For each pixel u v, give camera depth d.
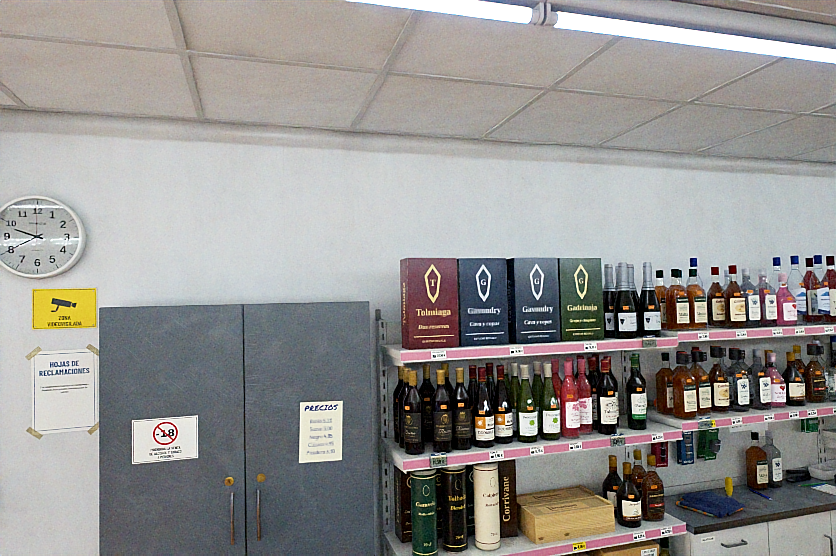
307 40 1.507
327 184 2.253
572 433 2.102
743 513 2.325
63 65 1.622
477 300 2.044
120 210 2.029
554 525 2.058
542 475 2.382
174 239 2.077
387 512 2.180
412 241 2.346
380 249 2.304
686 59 1.688
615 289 2.451
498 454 1.981
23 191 1.943
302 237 2.214
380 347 2.188
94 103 1.926
